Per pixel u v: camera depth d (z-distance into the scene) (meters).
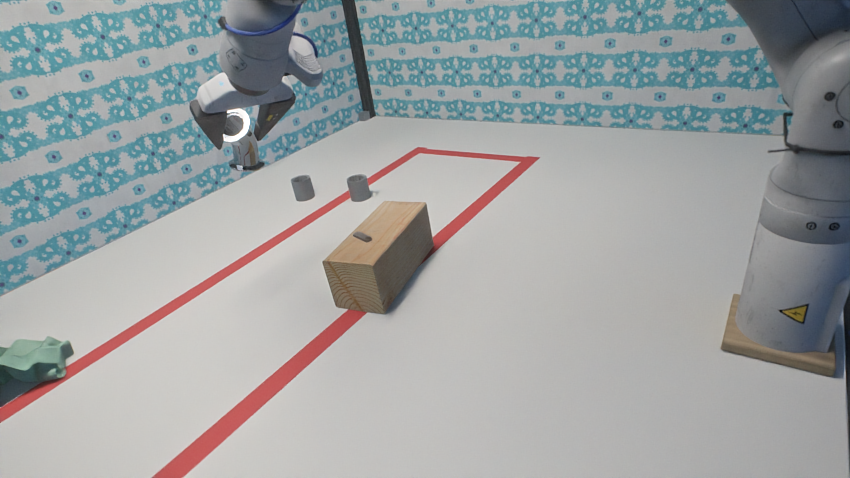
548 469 0.500
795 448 0.484
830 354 0.558
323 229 1.035
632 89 1.252
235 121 0.763
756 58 1.085
